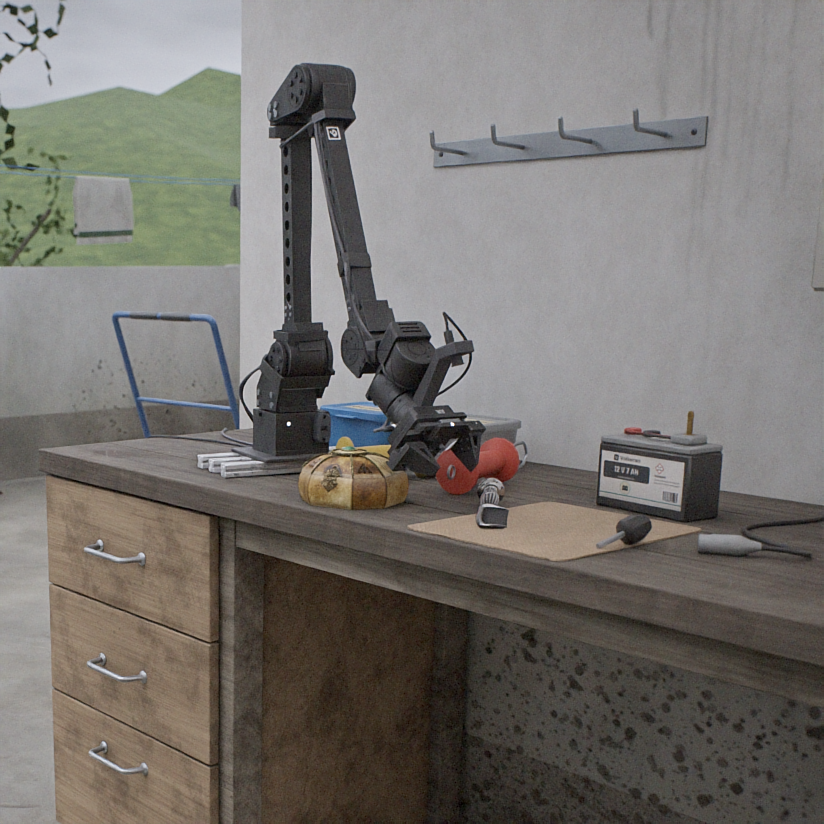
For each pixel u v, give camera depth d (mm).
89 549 2158
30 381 7199
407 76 2266
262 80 2569
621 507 1738
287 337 1989
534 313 2116
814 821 1844
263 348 2678
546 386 2116
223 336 7948
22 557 5347
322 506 1769
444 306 2269
